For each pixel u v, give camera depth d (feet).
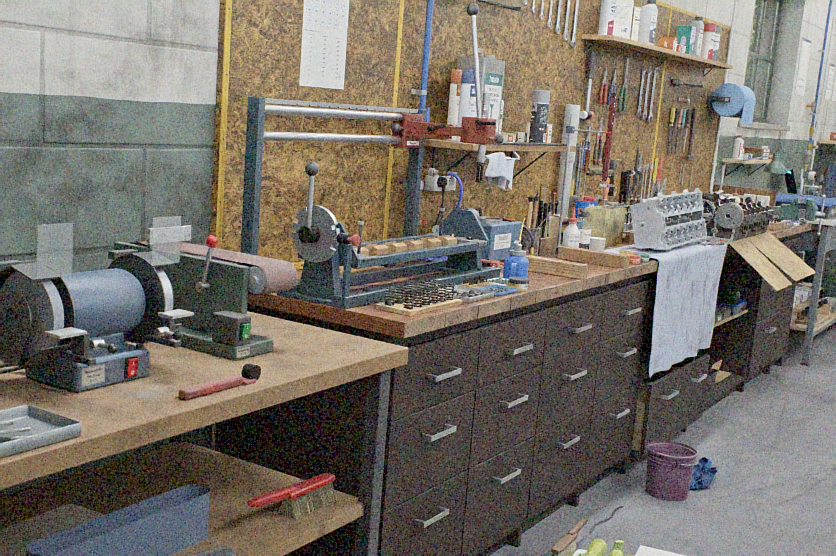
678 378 14.232
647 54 17.047
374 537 7.892
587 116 15.135
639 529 11.818
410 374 8.493
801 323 21.394
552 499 11.505
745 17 21.518
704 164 20.554
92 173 7.932
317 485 7.616
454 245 9.896
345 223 10.678
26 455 4.922
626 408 12.906
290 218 9.911
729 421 16.472
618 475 13.551
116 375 6.157
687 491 12.856
